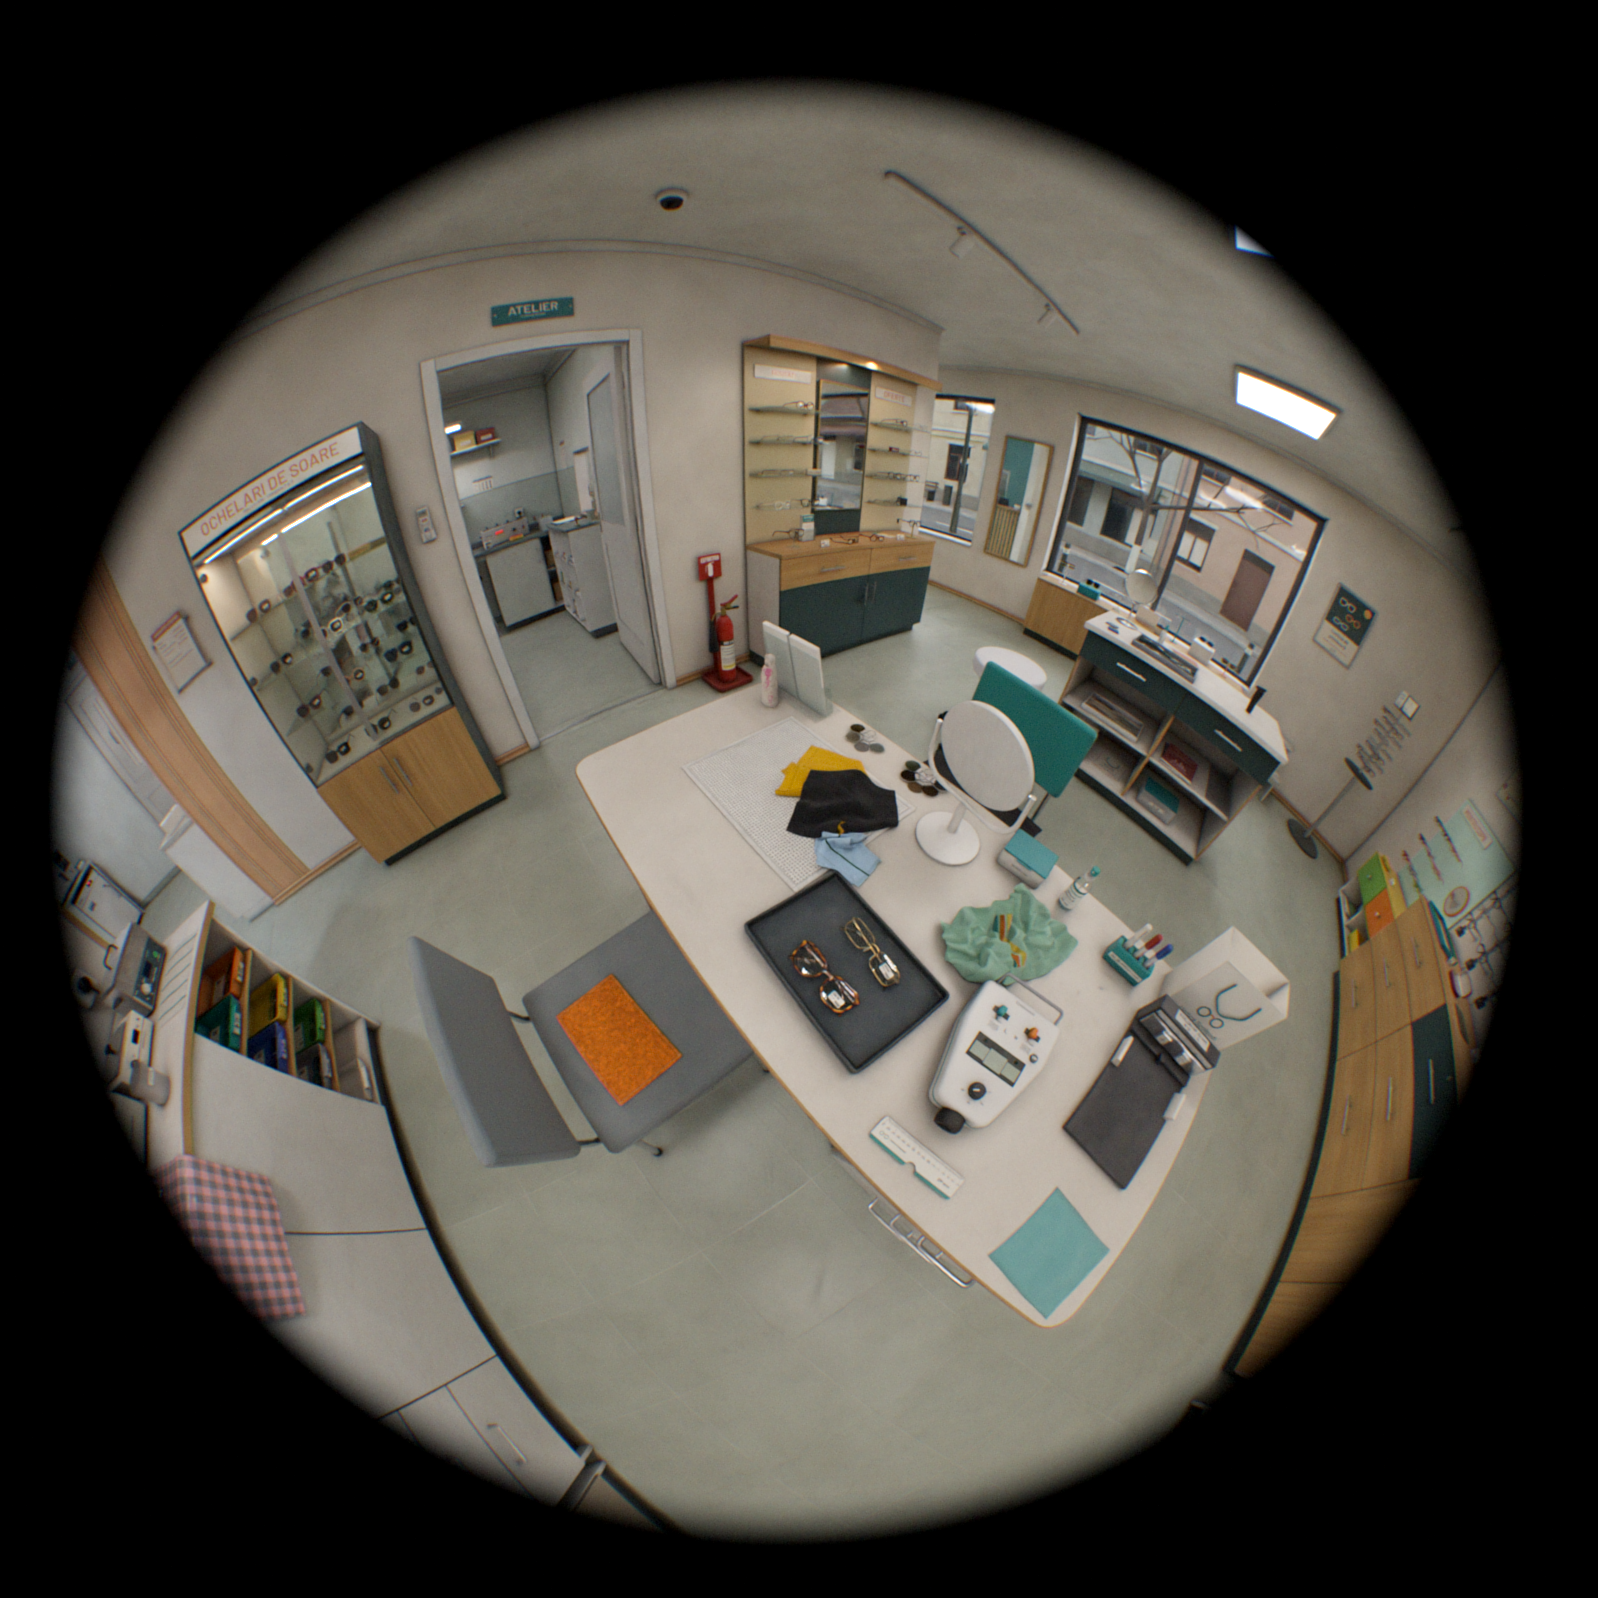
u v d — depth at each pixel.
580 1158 0.902
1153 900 1.515
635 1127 0.658
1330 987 0.955
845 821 0.827
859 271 0.976
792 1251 0.756
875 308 1.364
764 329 1.272
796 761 0.975
